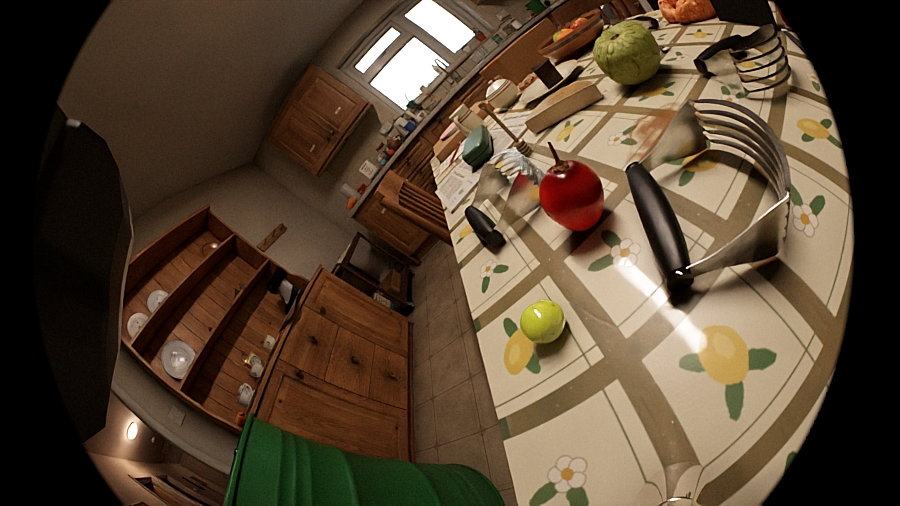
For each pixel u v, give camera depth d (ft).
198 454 1.202
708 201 0.284
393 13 5.756
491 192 1.107
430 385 4.140
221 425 1.916
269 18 2.761
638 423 0.221
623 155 0.574
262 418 1.942
